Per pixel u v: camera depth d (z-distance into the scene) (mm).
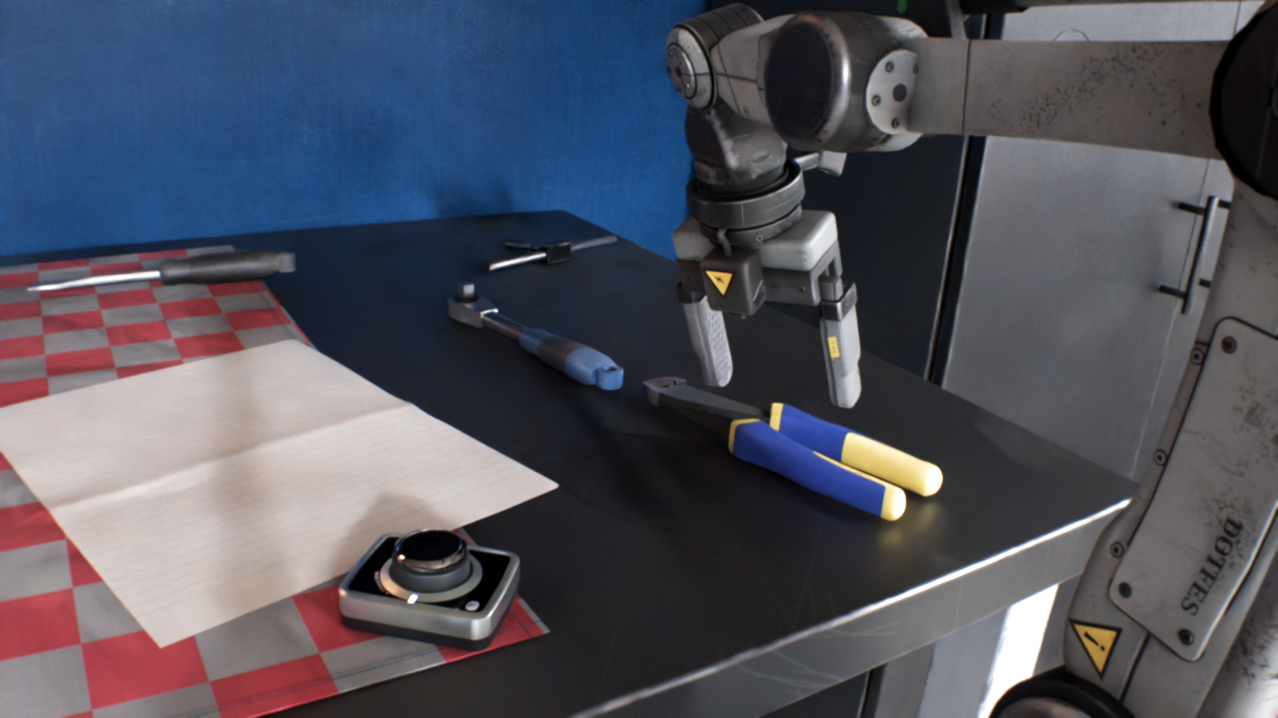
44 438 518
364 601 383
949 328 926
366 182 1027
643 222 1236
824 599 442
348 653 378
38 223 863
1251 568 224
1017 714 280
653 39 1155
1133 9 918
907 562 476
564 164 1148
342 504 483
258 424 558
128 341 663
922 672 1108
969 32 853
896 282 973
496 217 1083
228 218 961
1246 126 190
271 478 501
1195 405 235
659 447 577
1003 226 912
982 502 539
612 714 368
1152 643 247
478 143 1081
